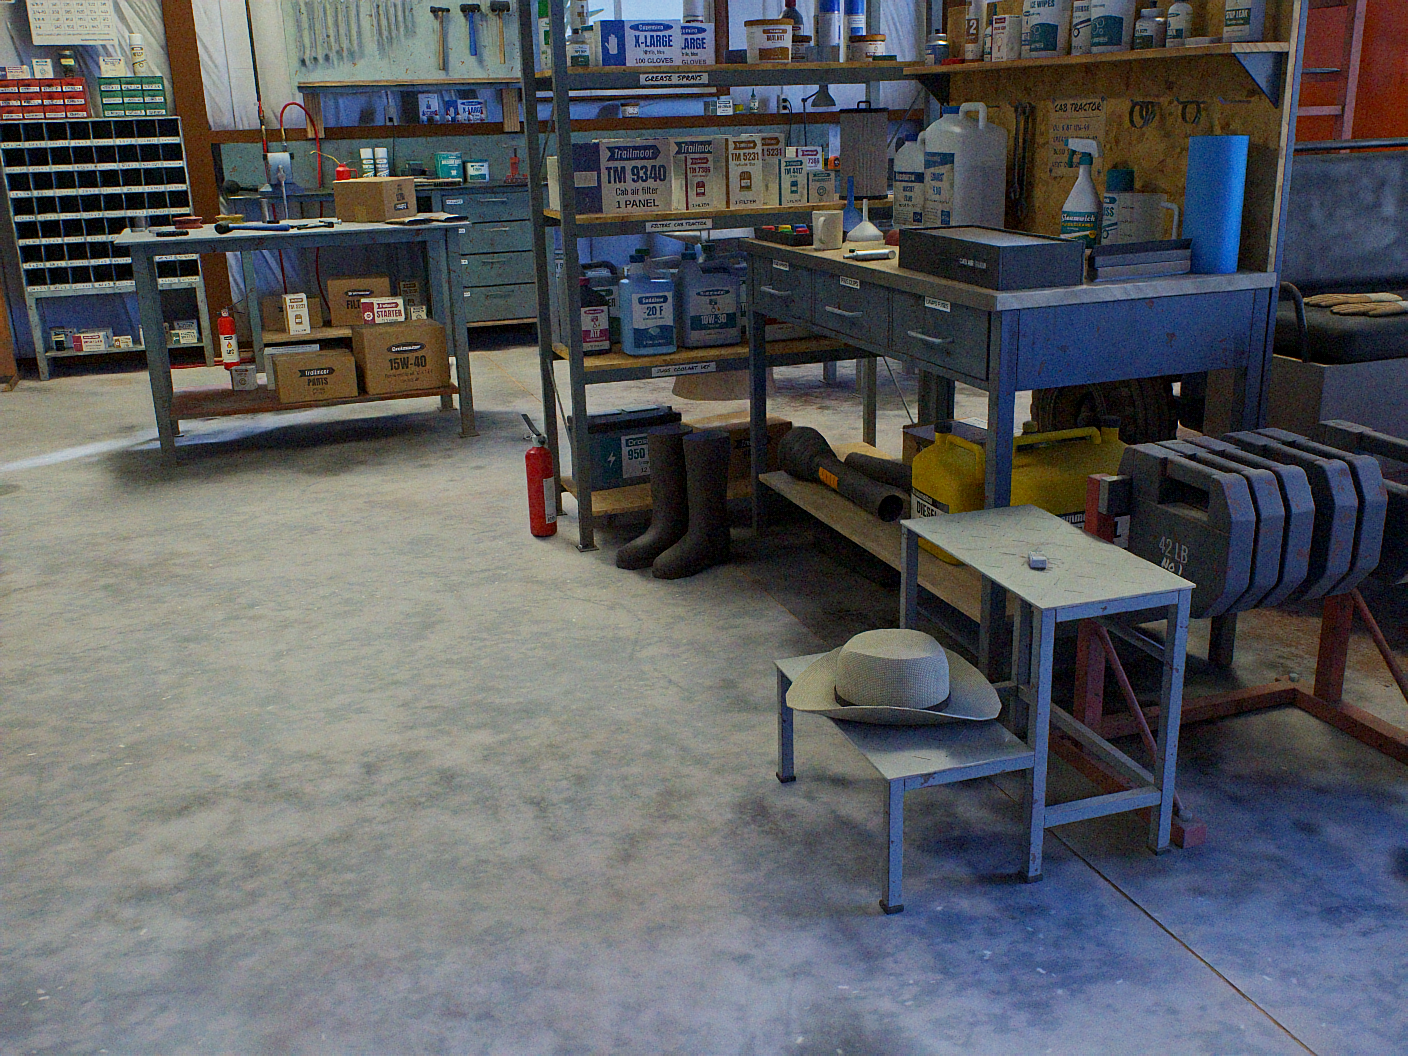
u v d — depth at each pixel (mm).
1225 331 2851
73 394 6645
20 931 2220
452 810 2565
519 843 2443
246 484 4908
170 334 7636
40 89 6716
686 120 8060
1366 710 2867
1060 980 2020
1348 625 2775
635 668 3192
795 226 3865
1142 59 2991
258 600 3718
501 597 3686
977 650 3226
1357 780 2578
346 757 2790
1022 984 2013
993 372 2714
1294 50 2712
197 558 4091
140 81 6801
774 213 3959
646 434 4265
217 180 7480
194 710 3035
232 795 2647
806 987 2021
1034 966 2054
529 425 4165
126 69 7174
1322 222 3631
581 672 3179
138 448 5500
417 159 7502
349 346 7642
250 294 6951
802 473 3933
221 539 4270
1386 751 2673
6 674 3265
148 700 3094
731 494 4172
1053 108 3483
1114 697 2964
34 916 2261
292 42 7175
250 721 2971
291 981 2071
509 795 2616
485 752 2794
